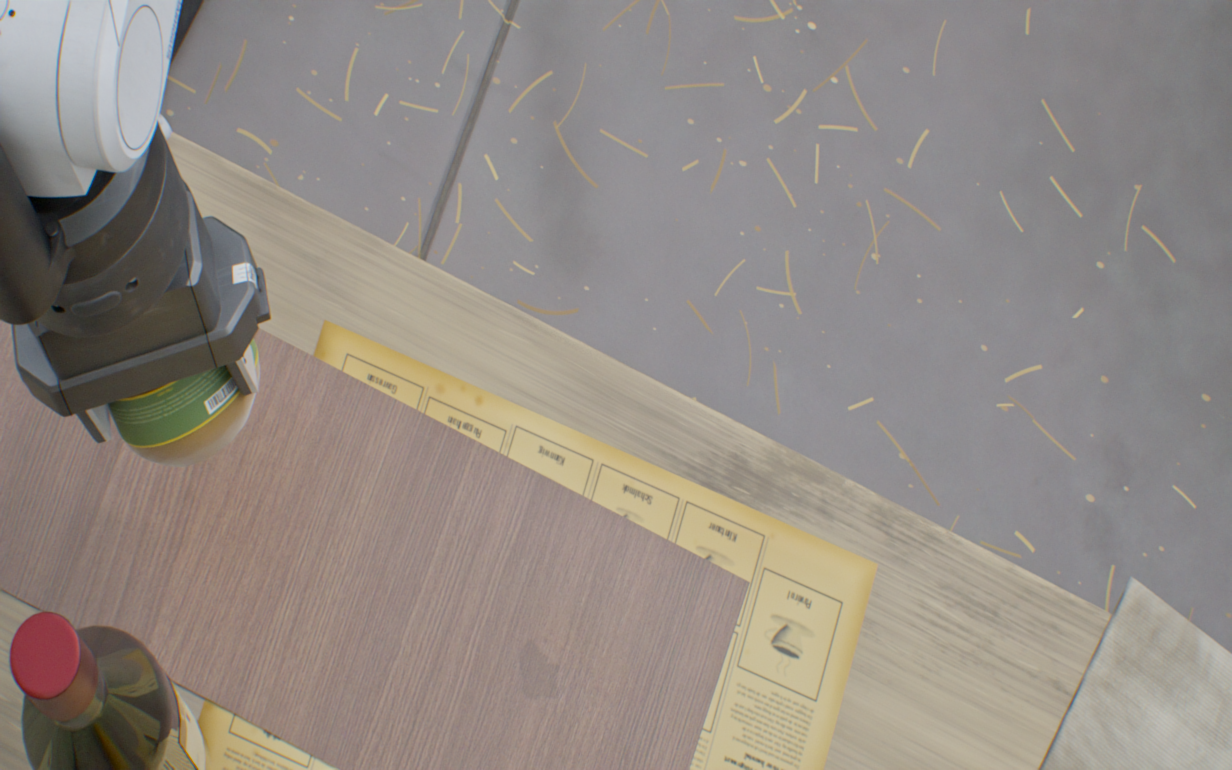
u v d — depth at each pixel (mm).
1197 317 2304
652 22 2345
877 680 1360
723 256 2303
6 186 974
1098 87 2346
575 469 1378
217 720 1345
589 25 2343
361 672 1351
